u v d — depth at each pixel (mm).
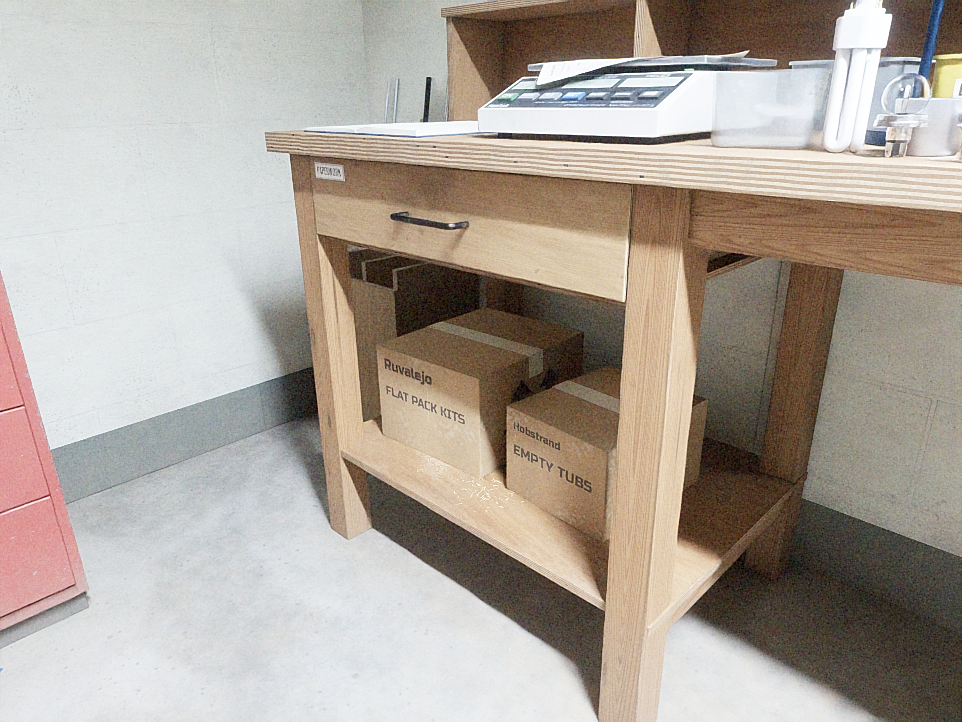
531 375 1416
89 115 1553
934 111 618
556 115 895
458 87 1569
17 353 1149
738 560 1488
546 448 1211
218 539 1586
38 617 1312
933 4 765
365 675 1207
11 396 1145
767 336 1384
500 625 1316
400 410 1480
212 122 1753
